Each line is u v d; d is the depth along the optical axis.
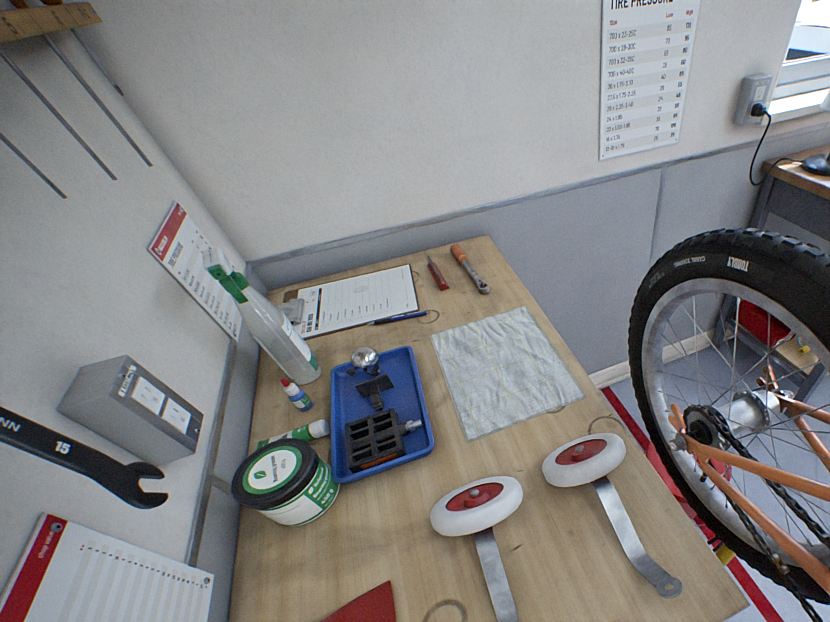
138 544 0.408
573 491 0.565
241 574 0.513
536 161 1.051
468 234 1.111
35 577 0.309
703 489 0.585
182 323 0.613
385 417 0.659
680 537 0.512
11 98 0.460
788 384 1.834
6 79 0.463
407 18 0.763
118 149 0.619
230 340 0.732
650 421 0.650
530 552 0.510
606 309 1.557
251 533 0.550
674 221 1.390
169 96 0.706
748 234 0.347
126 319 0.505
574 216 1.211
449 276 0.974
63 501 0.354
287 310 0.886
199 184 0.804
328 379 0.751
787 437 1.640
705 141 1.221
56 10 0.500
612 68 0.968
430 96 0.861
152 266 0.594
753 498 1.470
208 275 0.733
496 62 0.868
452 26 0.797
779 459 1.574
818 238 1.815
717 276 0.389
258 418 0.694
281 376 0.764
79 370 0.414
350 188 0.918
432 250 1.069
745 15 1.015
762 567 0.486
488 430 0.646
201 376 0.610
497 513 0.457
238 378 0.707
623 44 0.942
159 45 0.662
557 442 0.623
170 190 0.723
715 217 1.458
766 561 0.480
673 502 0.545
